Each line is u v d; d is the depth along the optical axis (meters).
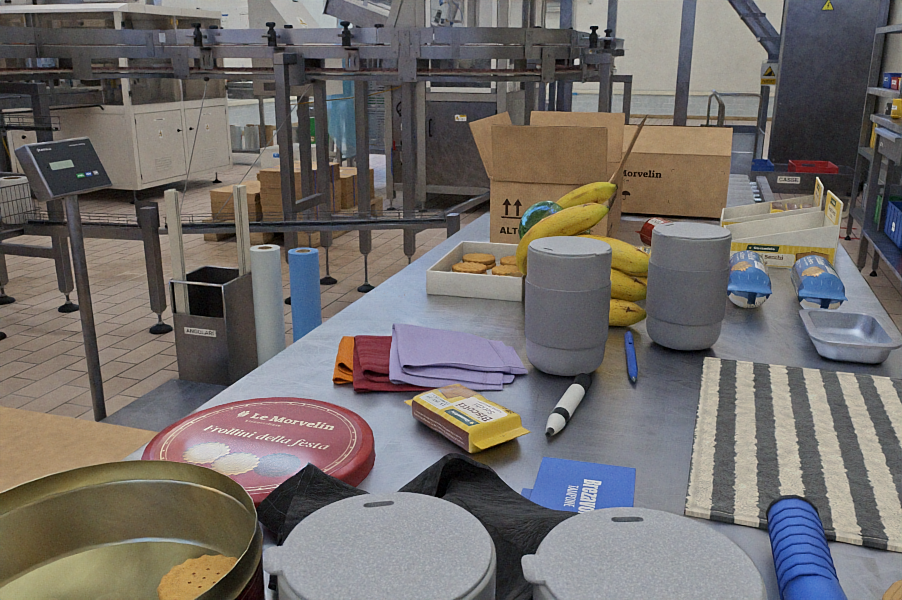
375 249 5.111
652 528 0.336
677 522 0.340
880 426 0.731
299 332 2.800
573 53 3.838
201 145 7.292
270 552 0.318
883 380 0.836
